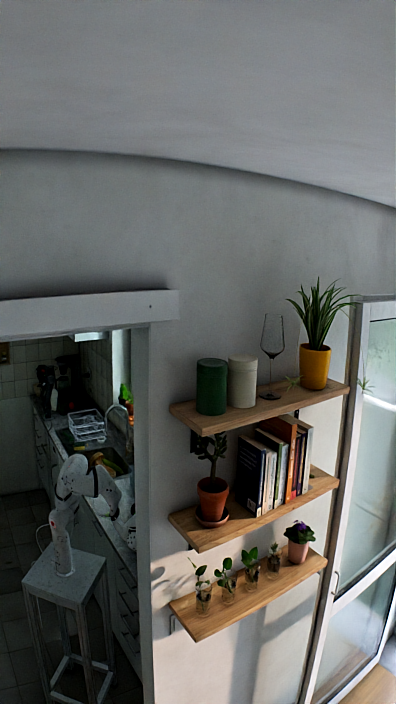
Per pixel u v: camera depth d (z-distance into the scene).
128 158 1.191
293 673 2.133
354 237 1.817
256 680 1.932
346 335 1.870
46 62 0.482
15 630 2.680
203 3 0.356
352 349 1.668
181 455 1.443
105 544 2.567
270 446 1.489
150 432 1.362
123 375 3.874
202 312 1.411
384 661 2.478
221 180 1.381
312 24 0.374
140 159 1.213
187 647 1.603
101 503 2.687
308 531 1.723
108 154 1.156
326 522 2.010
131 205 1.219
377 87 0.509
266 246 1.527
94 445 3.464
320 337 1.544
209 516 1.387
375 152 0.899
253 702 1.963
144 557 1.475
